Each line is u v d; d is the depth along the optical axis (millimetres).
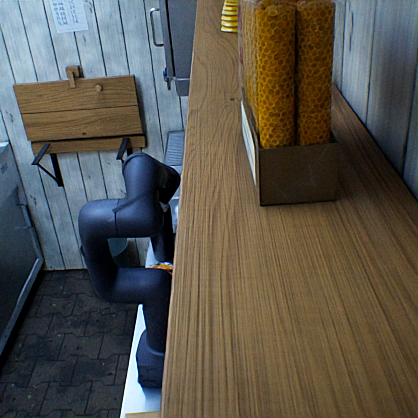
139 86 2301
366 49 514
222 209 412
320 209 397
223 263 350
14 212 2516
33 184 2588
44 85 2260
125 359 2264
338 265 336
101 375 2199
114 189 2576
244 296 319
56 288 2749
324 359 270
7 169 2430
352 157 468
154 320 1070
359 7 528
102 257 1007
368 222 376
